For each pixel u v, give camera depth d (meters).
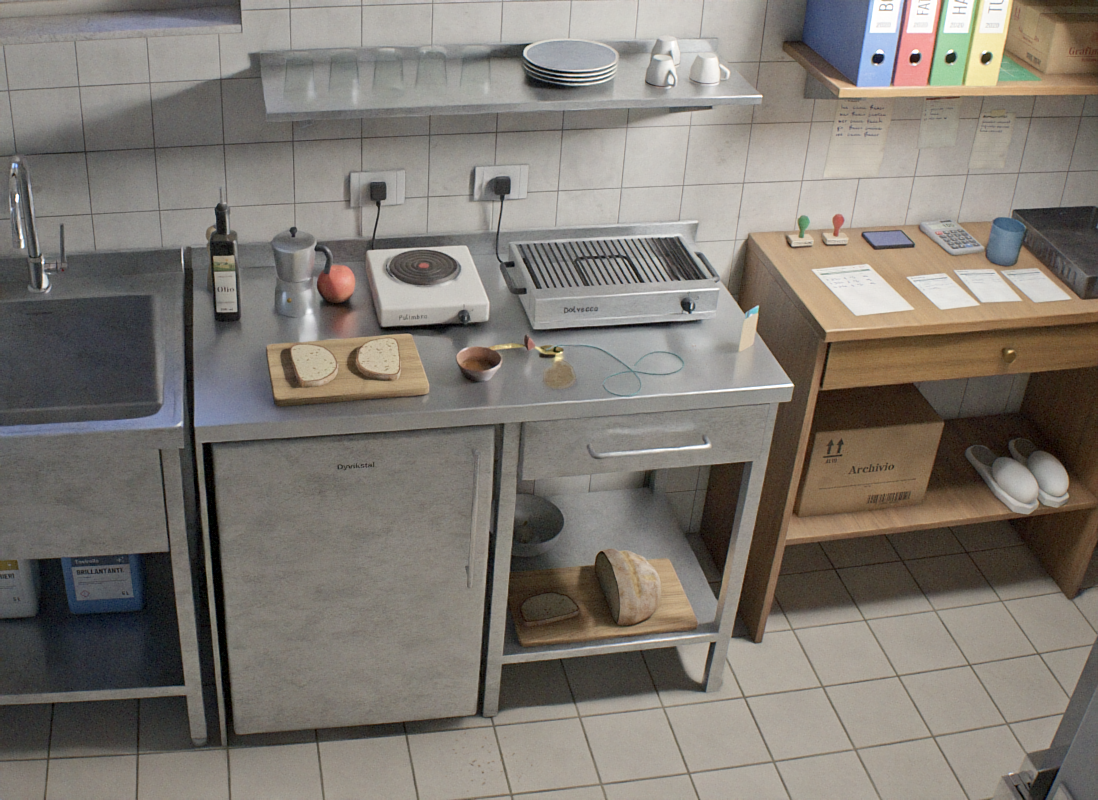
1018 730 2.883
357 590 2.713
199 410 2.505
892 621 3.229
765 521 3.085
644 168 3.002
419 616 2.768
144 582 3.008
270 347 2.665
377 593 2.723
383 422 2.502
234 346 2.707
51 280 2.953
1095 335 2.830
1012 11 2.831
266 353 2.652
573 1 2.790
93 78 2.756
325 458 2.540
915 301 2.821
